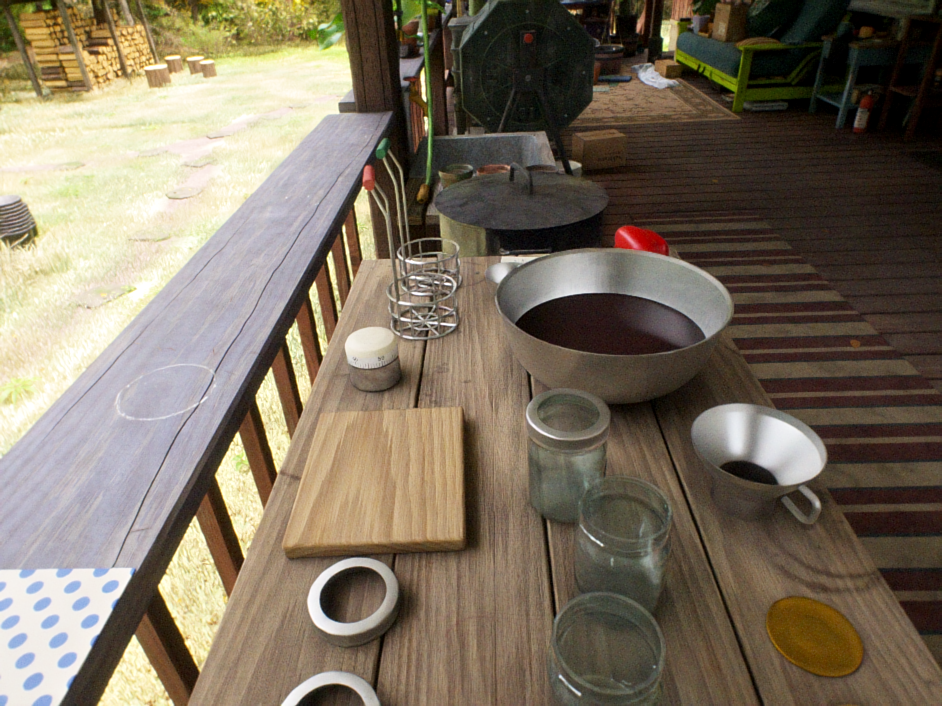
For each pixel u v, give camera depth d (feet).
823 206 11.118
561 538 1.836
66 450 2.283
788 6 17.128
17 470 2.203
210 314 3.117
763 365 7.063
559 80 8.419
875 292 8.397
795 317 7.908
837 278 8.786
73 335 14.519
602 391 2.114
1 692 1.509
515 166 4.207
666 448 2.147
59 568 1.832
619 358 1.994
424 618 1.637
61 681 1.525
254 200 4.569
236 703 1.472
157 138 31.136
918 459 5.704
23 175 26.294
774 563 1.728
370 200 7.517
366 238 18.515
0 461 2.248
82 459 2.237
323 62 48.702
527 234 3.827
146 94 41.989
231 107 36.322
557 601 1.662
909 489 5.407
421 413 2.268
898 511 5.208
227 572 3.524
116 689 7.283
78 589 1.750
